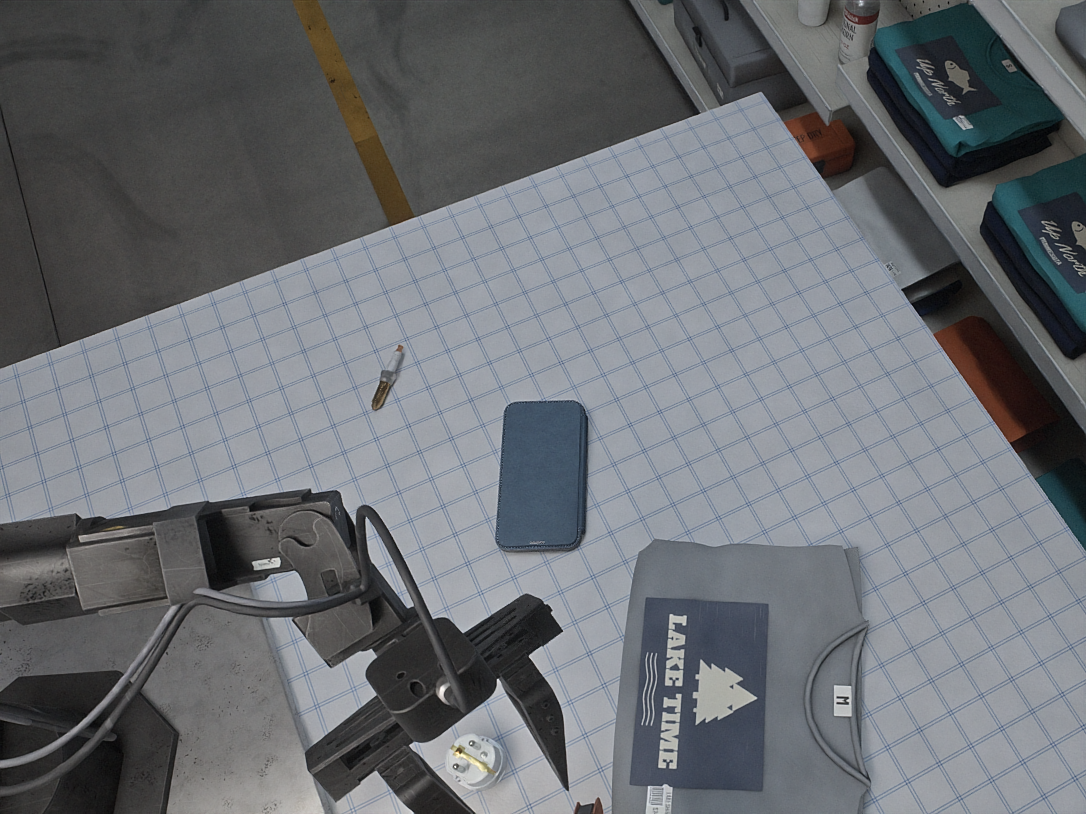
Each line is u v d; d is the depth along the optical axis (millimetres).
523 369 988
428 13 2414
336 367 981
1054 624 894
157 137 2220
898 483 949
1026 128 1513
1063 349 1428
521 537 895
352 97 2290
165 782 788
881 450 963
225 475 927
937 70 1545
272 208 2147
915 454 963
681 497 934
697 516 927
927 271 1801
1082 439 1815
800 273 1049
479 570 897
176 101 2266
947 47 1567
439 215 1065
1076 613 899
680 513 927
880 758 838
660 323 1016
